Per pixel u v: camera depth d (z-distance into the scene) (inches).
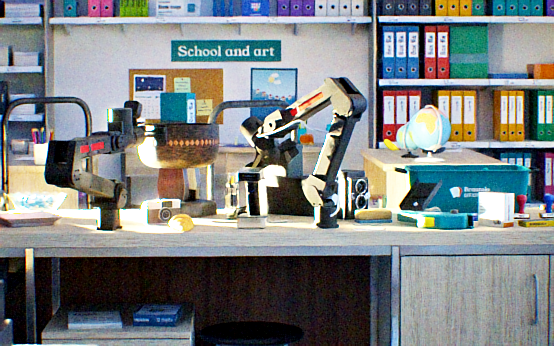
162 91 402.69
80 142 167.74
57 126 402.92
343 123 173.68
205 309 199.30
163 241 172.54
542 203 393.90
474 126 391.46
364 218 181.59
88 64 402.04
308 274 199.34
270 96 403.82
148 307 182.88
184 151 187.55
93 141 170.08
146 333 174.31
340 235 173.03
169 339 174.43
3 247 172.12
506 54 402.99
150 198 404.86
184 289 199.04
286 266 199.19
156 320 178.07
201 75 402.71
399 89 402.87
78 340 174.16
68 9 390.19
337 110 173.27
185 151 187.58
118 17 389.95
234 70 403.16
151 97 402.72
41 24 388.88
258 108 403.95
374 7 388.48
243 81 403.42
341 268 199.40
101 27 401.47
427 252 173.98
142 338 174.82
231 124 404.10
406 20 388.43
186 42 401.92
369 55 400.30
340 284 199.54
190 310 189.54
